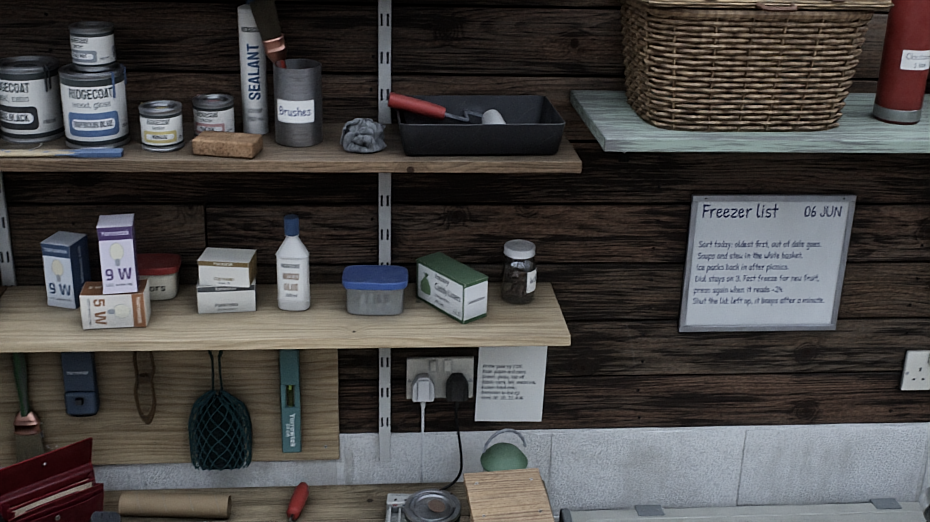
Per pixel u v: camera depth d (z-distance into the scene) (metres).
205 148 1.748
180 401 2.134
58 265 1.911
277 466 2.223
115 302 1.851
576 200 2.080
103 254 1.818
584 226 2.100
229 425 2.104
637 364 2.216
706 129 1.750
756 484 2.343
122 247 1.822
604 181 2.071
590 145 2.044
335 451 2.204
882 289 2.207
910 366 2.263
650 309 2.173
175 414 2.143
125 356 2.090
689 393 2.251
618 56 1.990
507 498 1.826
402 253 2.086
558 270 2.128
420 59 1.959
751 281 2.164
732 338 2.215
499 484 1.854
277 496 2.176
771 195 2.100
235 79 1.942
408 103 1.833
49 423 2.125
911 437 2.337
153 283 1.965
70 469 2.052
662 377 2.233
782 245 2.143
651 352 2.209
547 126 1.787
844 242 2.149
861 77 2.046
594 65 1.991
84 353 2.040
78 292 1.938
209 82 1.940
